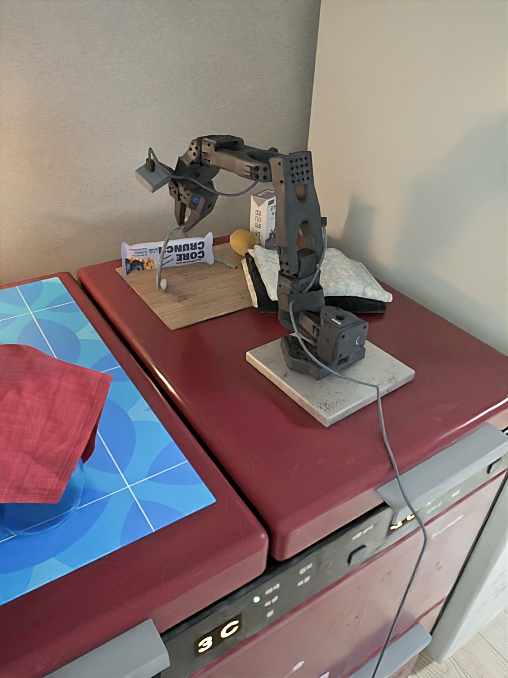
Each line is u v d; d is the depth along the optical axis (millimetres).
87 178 956
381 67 908
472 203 836
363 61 937
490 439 636
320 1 1034
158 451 566
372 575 702
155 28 891
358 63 948
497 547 1000
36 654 394
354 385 654
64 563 453
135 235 1068
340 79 996
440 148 856
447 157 850
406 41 850
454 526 801
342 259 874
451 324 812
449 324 812
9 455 401
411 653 949
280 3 991
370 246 1059
